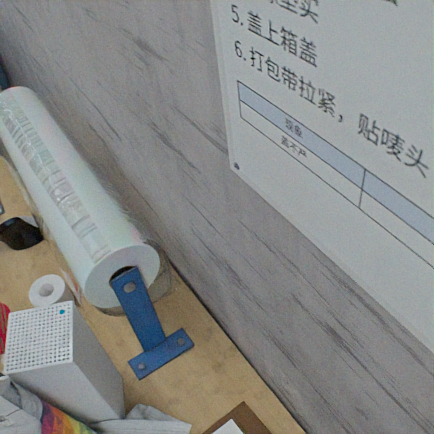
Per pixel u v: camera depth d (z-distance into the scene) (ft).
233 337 2.387
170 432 2.068
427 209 0.723
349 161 0.840
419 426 1.113
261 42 0.891
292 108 0.914
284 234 1.259
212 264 2.035
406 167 0.719
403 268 0.852
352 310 1.132
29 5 2.782
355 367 1.277
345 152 0.837
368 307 1.057
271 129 1.024
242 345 2.305
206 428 2.095
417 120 0.653
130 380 2.296
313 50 0.773
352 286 1.075
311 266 1.212
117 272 2.020
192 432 2.089
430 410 1.030
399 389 1.113
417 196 0.729
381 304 0.982
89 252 1.931
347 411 1.498
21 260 2.911
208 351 2.360
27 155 2.441
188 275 2.575
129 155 2.380
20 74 5.203
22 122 2.622
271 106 0.977
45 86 3.856
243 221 1.471
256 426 2.066
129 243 1.944
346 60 0.718
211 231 1.811
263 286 1.608
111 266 1.940
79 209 2.087
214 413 2.139
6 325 2.558
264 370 2.177
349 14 0.663
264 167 1.142
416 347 0.959
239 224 1.514
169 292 2.630
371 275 0.960
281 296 1.506
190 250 2.252
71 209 2.099
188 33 1.159
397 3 0.581
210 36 1.072
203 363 2.318
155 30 1.325
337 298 1.171
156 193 2.278
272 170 1.114
